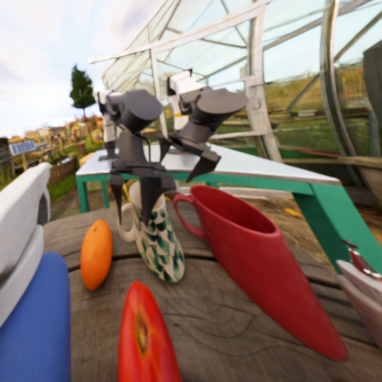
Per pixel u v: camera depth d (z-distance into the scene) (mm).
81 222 303
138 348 137
